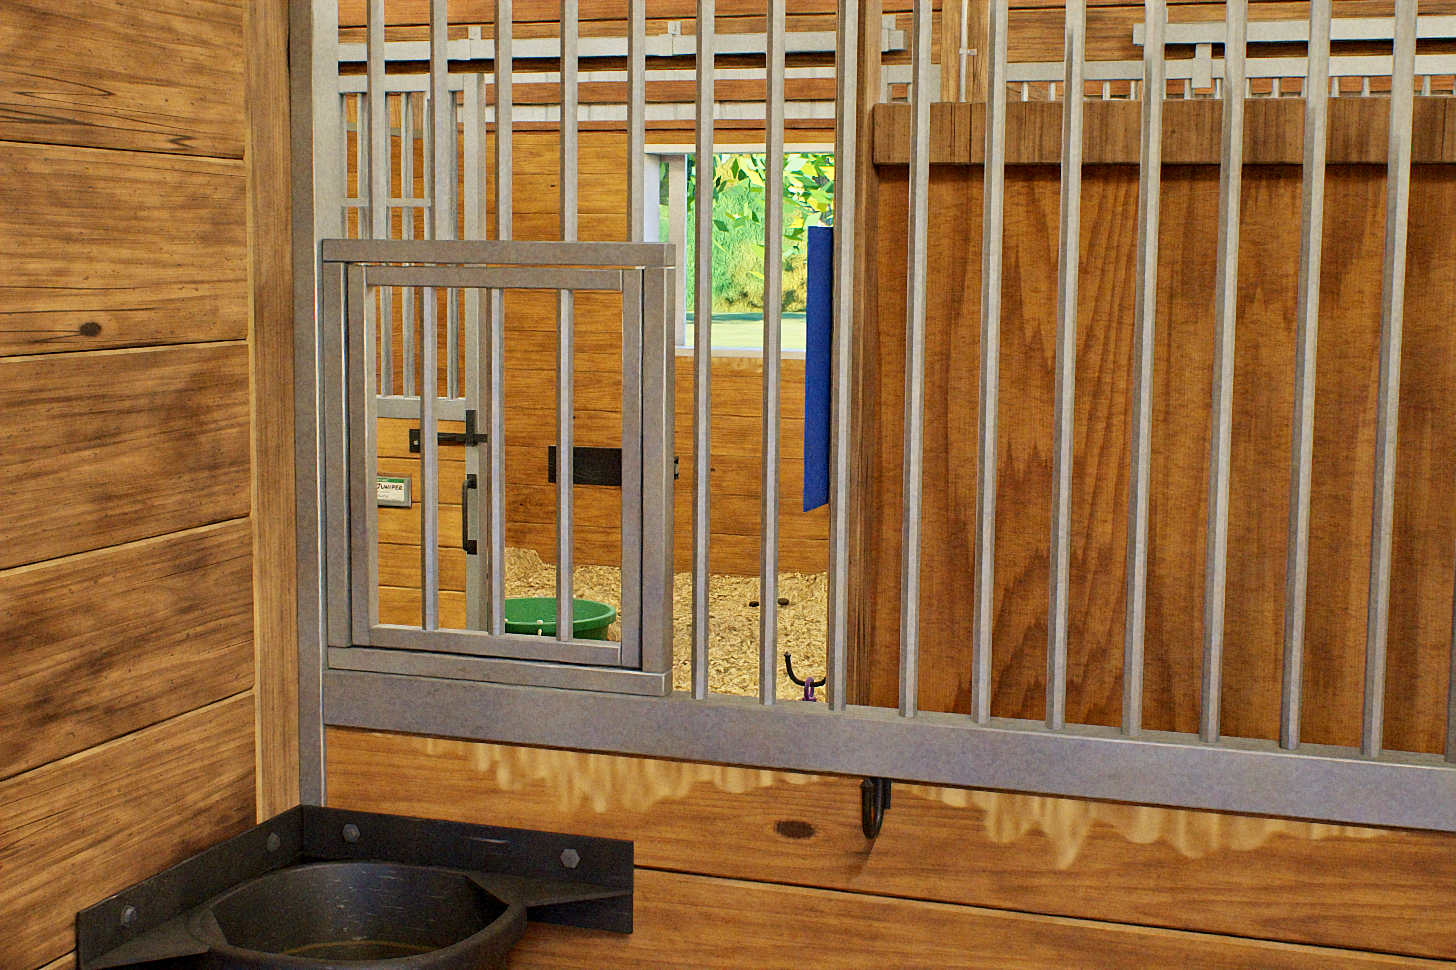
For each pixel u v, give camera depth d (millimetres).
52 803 1855
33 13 1780
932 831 2044
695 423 2090
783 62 2026
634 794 2144
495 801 2199
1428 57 5151
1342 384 2234
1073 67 1928
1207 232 2263
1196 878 1963
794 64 5755
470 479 6123
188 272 2019
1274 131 2192
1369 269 2213
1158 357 2295
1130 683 1973
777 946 2110
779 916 2106
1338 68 5223
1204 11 5382
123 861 1963
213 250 2059
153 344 1975
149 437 1971
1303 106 2180
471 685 2184
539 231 10046
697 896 2133
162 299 1980
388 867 2211
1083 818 1991
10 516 1782
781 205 2042
